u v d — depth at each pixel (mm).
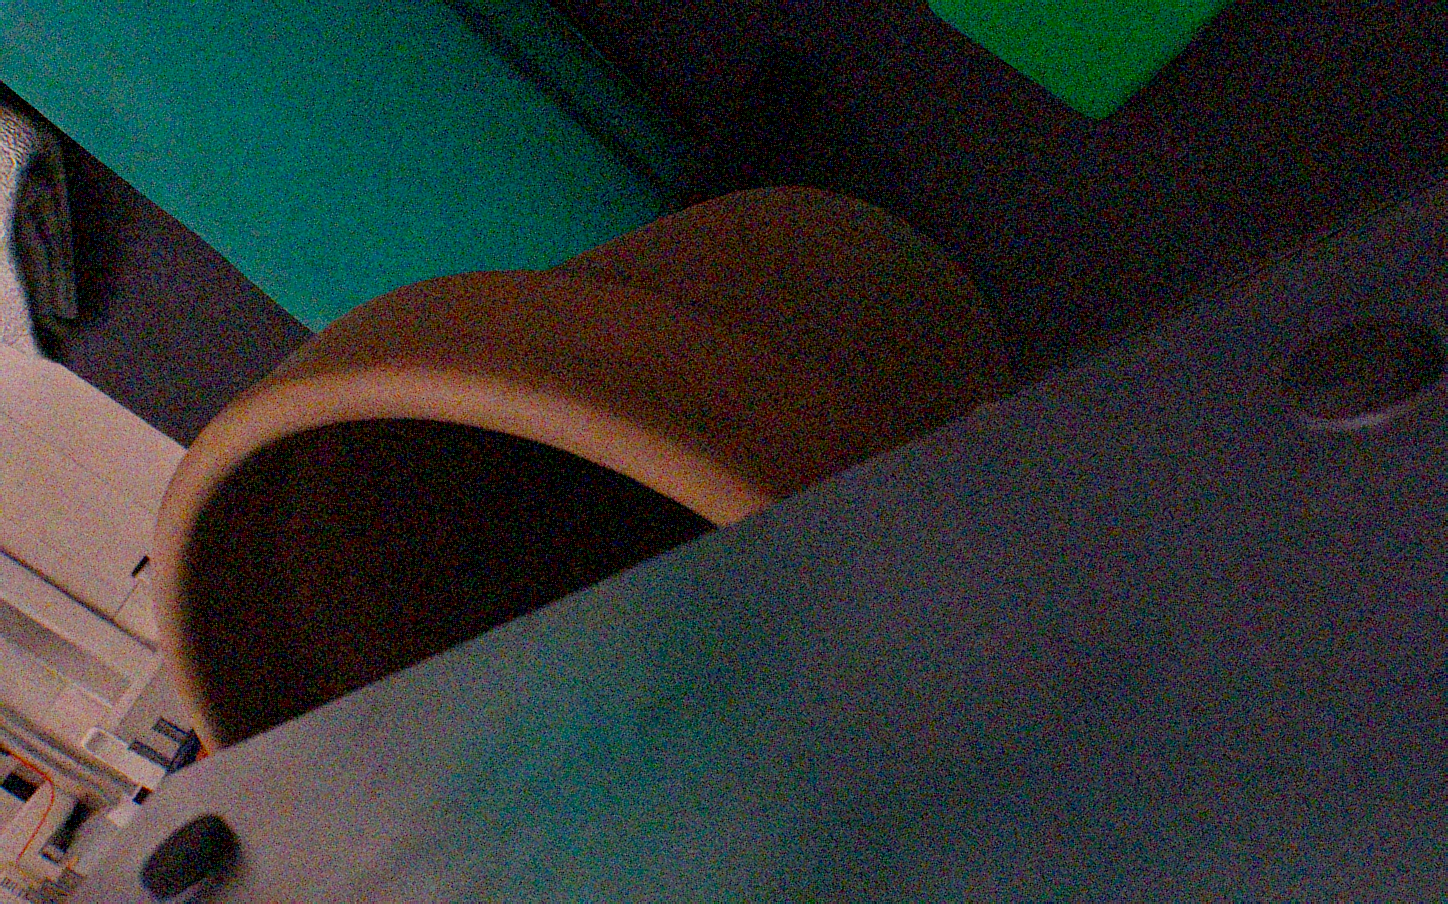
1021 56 386
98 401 2398
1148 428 66
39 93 498
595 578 224
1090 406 72
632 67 492
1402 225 70
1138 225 446
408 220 472
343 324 146
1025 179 452
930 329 173
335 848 75
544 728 74
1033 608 58
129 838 96
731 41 464
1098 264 466
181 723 2959
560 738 72
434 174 463
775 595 73
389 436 180
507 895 61
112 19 450
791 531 79
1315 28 370
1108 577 57
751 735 61
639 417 119
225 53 449
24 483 2916
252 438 140
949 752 52
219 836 83
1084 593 57
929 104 446
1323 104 386
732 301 154
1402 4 356
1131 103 413
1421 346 56
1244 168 413
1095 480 64
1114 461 65
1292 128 396
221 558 167
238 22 444
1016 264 482
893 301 172
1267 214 423
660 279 157
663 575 84
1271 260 440
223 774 97
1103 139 427
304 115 457
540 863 62
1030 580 60
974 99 437
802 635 67
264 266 522
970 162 457
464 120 457
